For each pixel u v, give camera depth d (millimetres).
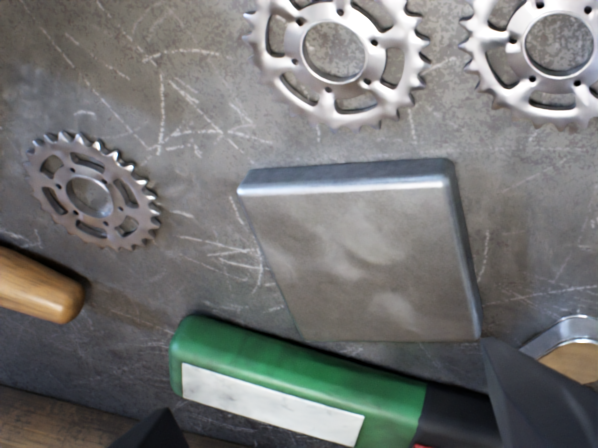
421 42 227
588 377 311
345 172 262
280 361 327
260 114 257
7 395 407
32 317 360
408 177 253
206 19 233
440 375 350
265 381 321
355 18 224
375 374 341
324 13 223
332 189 258
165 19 234
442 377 351
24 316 360
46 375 399
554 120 242
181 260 314
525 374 63
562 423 52
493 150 257
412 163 261
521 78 232
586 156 255
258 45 233
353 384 331
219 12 231
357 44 234
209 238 302
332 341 317
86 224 306
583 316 307
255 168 274
